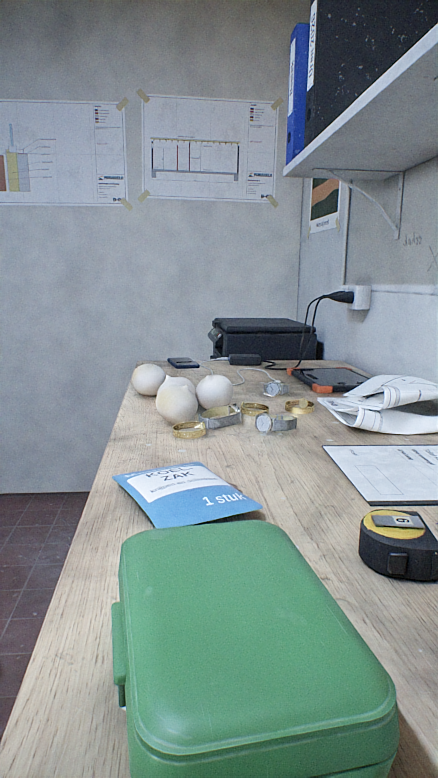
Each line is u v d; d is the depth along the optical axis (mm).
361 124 932
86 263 2297
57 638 391
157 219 2288
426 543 466
